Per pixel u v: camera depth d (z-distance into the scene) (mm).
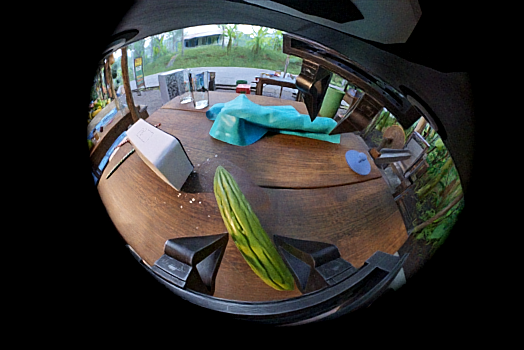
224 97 378
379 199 143
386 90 69
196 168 141
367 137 2258
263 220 109
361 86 70
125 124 275
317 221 116
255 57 9035
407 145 470
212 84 2642
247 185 146
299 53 93
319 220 117
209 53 8211
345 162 223
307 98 128
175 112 241
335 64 76
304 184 166
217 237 52
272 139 243
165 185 92
